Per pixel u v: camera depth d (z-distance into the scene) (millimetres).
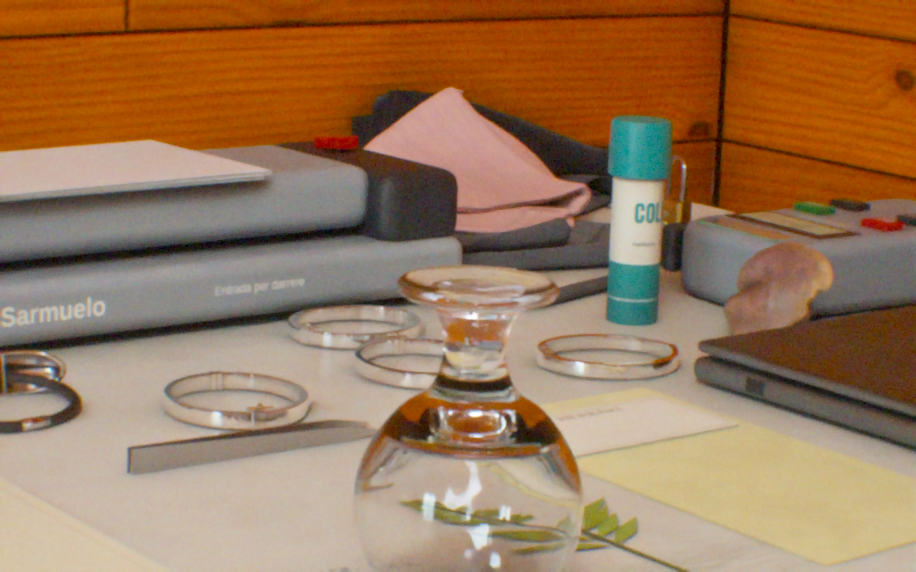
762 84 1580
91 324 976
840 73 1517
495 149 1382
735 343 951
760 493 801
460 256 1100
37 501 757
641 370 963
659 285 1167
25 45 1262
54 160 1043
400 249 1077
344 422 864
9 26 1253
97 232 989
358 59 1410
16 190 957
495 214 1280
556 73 1514
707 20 1593
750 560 729
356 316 1055
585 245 1204
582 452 842
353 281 1061
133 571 692
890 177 1492
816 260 1036
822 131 1537
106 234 993
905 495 804
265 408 861
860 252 1104
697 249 1127
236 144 1366
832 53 1521
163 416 877
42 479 787
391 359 985
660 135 1050
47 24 1268
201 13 1331
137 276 989
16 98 1265
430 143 1389
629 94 1559
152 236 1009
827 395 900
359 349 969
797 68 1550
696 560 727
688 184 1613
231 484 791
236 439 821
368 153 1134
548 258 1185
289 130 1388
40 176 996
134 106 1315
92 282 974
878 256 1111
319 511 765
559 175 1446
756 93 1586
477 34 1465
